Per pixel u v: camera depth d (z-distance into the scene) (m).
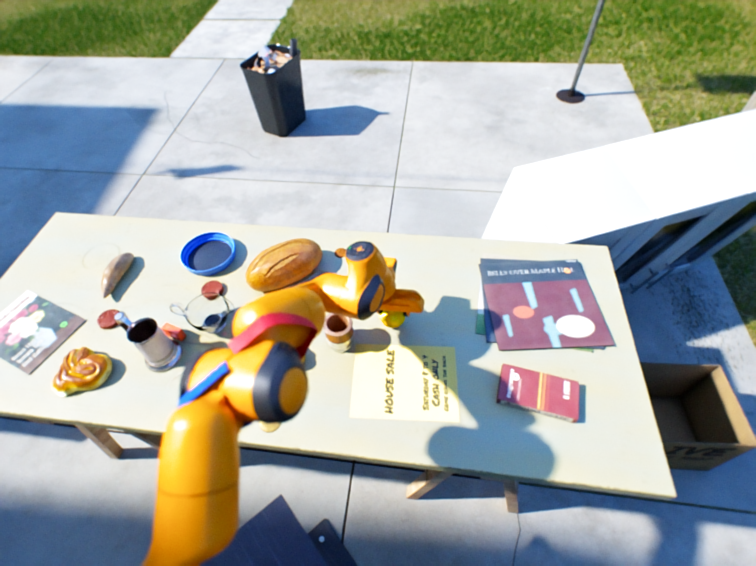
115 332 1.309
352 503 1.674
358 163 2.998
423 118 3.304
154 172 3.050
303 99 3.233
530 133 3.116
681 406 1.840
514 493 1.416
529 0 4.577
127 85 3.865
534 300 1.292
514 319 1.254
